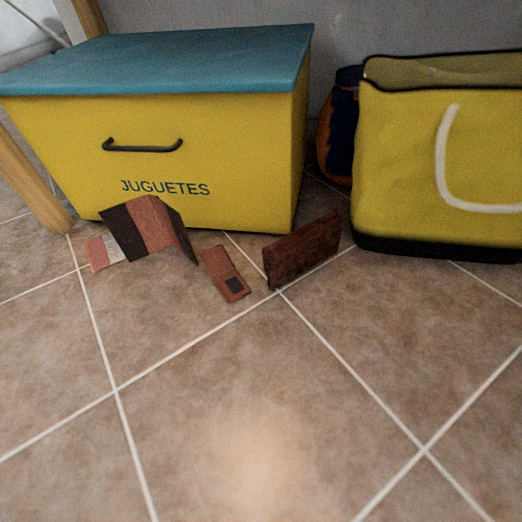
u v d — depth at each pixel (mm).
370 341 465
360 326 484
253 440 383
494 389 404
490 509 322
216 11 727
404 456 360
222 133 481
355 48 731
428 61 453
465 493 333
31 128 544
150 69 472
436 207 477
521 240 494
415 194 465
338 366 441
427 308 497
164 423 405
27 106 510
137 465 374
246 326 499
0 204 816
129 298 558
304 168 829
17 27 1952
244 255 614
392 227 527
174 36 644
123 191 622
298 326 492
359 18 687
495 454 355
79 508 349
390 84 483
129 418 413
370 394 411
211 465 368
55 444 397
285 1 689
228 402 418
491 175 415
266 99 428
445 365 431
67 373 465
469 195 447
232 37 593
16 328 530
